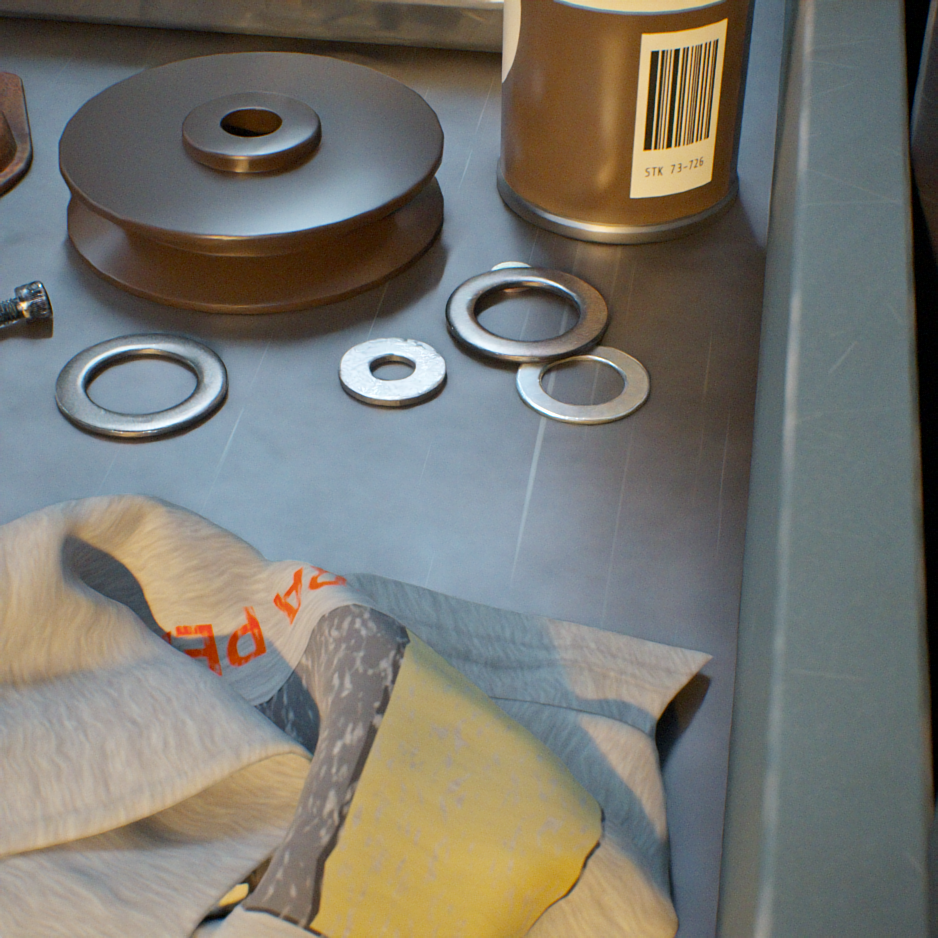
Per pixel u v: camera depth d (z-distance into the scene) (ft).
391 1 1.893
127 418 1.461
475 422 1.476
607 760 1.145
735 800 1.010
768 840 0.726
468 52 1.964
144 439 1.456
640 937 1.053
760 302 1.609
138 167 1.626
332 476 1.423
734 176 1.718
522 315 1.591
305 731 1.154
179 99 1.721
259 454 1.443
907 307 1.008
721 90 1.623
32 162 1.782
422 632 1.276
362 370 1.515
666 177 1.644
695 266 1.652
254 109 1.681
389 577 1.304
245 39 1.983
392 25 1.938
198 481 1.417
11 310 1.556
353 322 1.581
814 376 0.958
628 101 1.595
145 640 1.201
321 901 0.977
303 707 1.165
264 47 1.969
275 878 0.979
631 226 1.668
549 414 1.479
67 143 1.655
